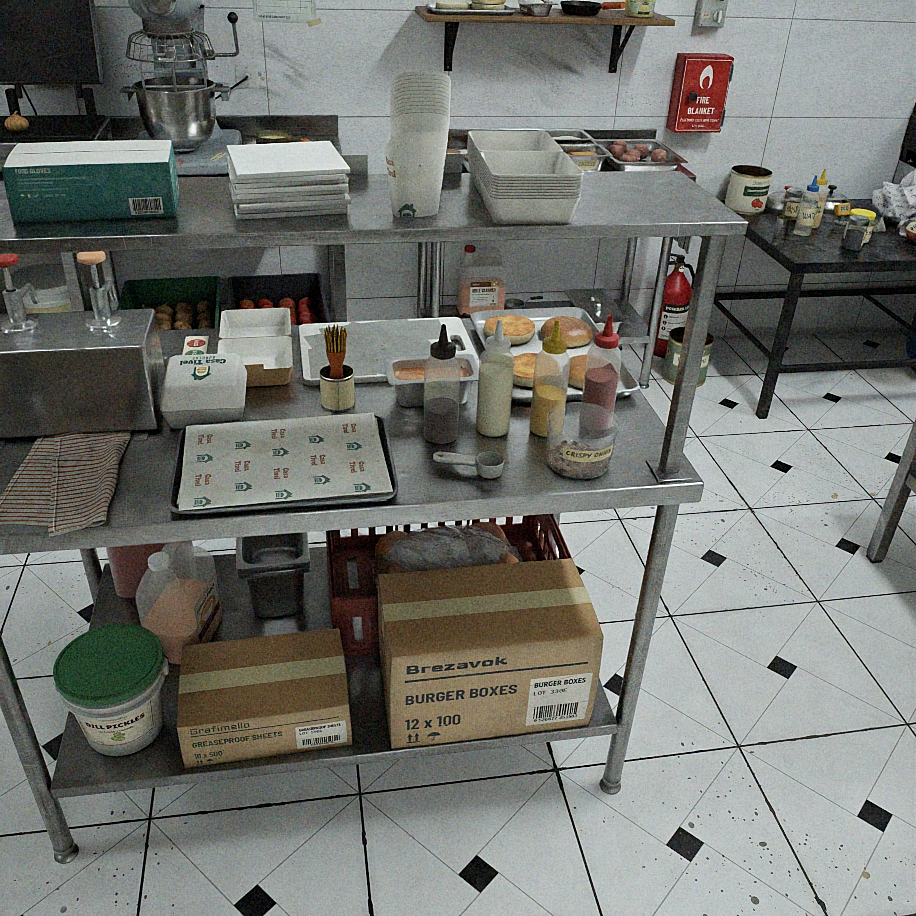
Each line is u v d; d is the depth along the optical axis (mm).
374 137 3273
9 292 1485
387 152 1174
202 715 1681
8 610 2399
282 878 1790
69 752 1739
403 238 1187
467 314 3386
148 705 1698
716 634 2421
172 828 1874
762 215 3494
